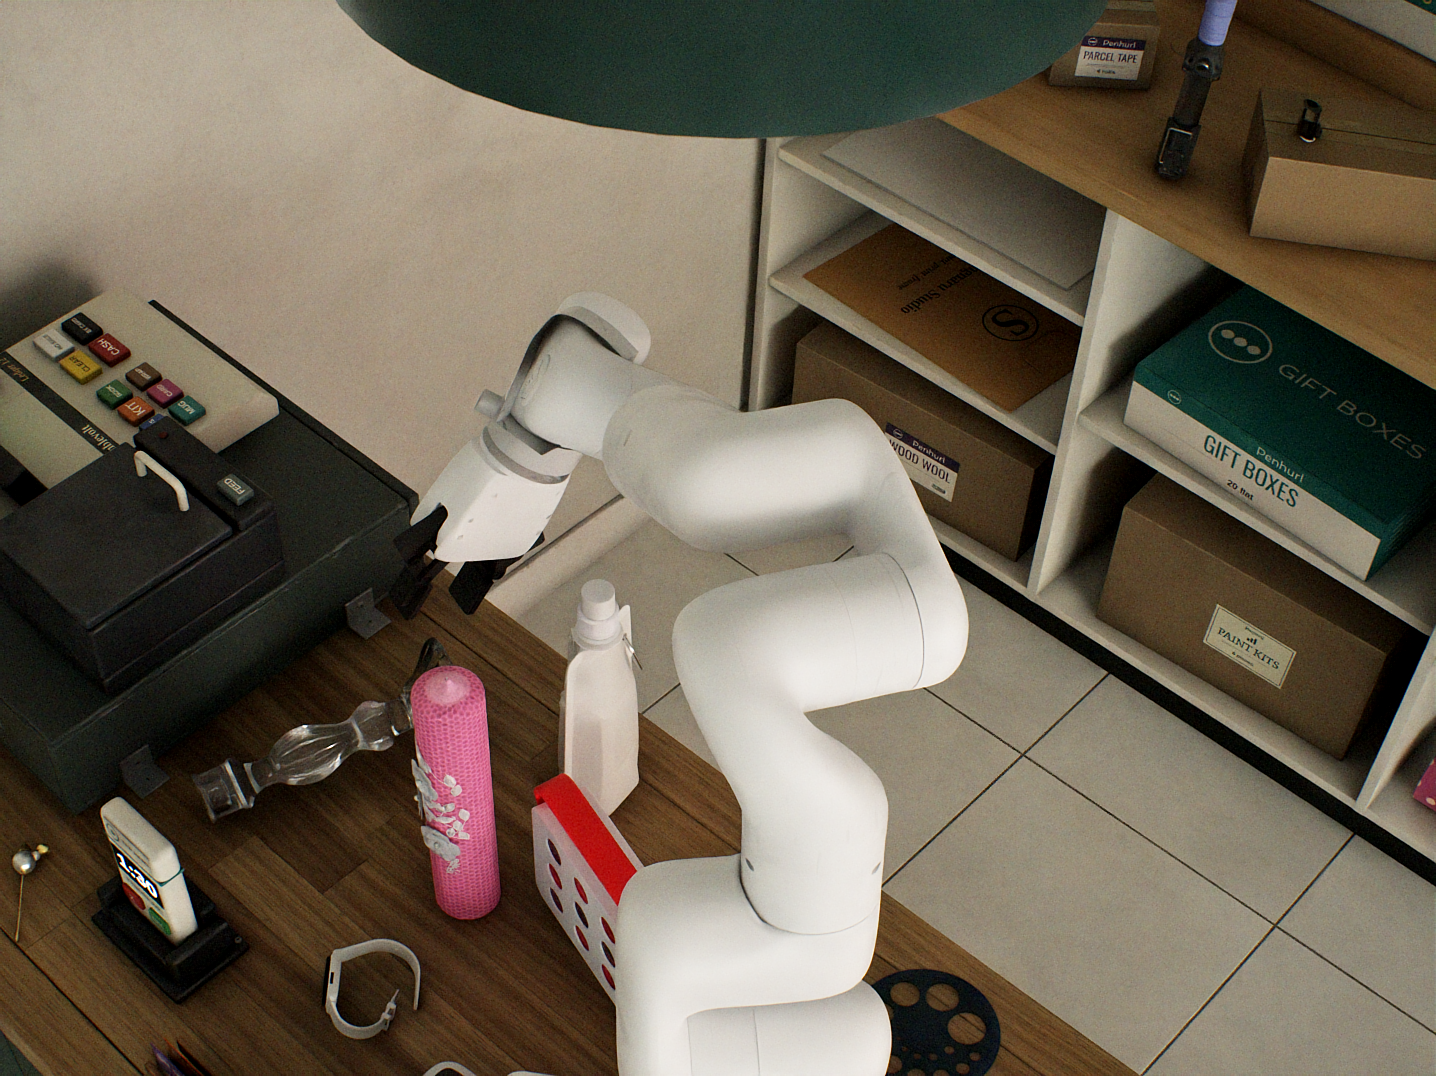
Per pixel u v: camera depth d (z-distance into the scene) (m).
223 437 1.918
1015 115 2.563
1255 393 2.685
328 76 2.232
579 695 1.671
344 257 2.421
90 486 1.755
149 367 1.931
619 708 1.702
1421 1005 2.723
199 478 1.766
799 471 1.245
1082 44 2.564
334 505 1.885
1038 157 2.526
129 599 1.677
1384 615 2.749
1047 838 2.904
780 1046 1.295
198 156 2.150
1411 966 2.767
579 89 0.694
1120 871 2.868
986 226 2.816
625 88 0.691
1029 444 3.008
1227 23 2.301
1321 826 2.930
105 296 2.013
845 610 1.192
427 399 2.699
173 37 2.029
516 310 2.740
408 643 1.914
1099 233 2.817
